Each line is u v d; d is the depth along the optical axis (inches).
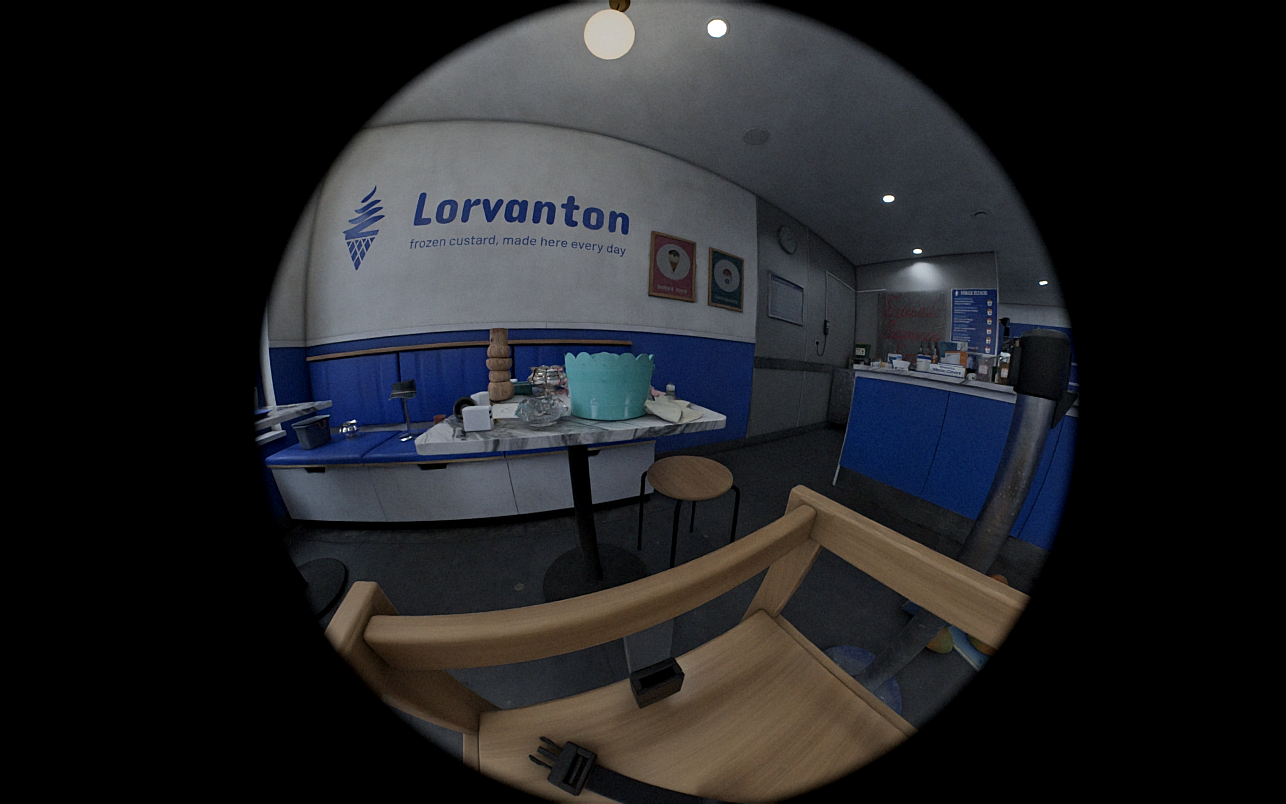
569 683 15.58
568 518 45.80
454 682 3.59
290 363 18.37
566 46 17.04
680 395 74.12
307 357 21.84
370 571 18.59
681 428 17.67
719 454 84.16
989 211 28.84
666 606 4.82
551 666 17.09
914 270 81.51
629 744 4.00
